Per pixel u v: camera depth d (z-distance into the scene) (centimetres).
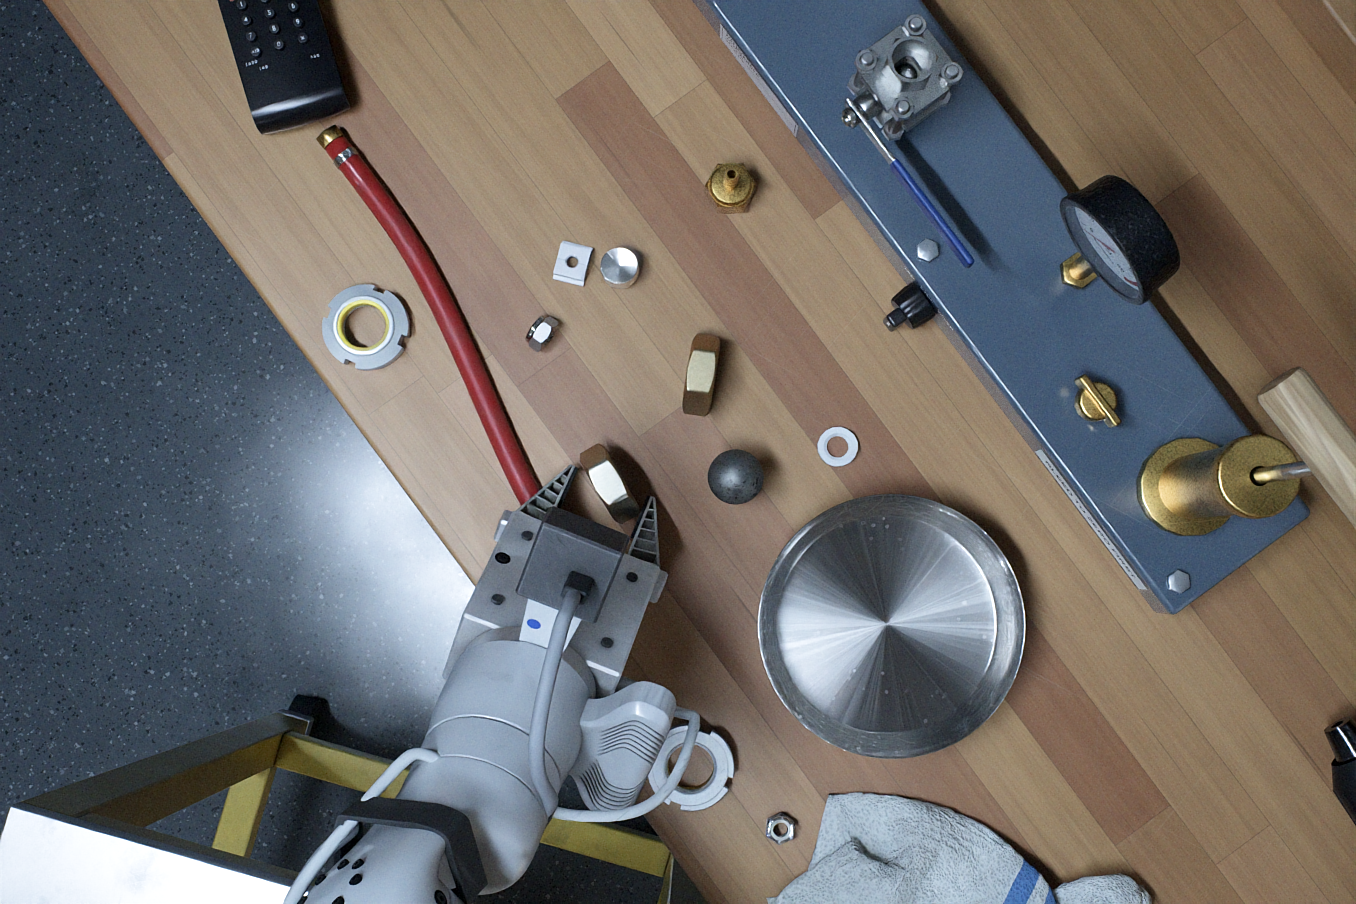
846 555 105.1
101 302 197.8
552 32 107.9
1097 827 105.5
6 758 195.3
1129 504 102.4
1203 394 102.8
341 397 106.9
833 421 106.7
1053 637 106.1
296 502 196.6
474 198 107.4
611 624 94.0
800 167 107.5
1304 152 107.5
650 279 107.2
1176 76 107.7
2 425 197.1
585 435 106.7
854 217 107.3
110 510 196.6
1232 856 105.4
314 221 107.4
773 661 102.8
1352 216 107.3
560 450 106.7
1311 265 107.1
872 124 103.6
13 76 199.1
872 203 103.3
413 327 107.1
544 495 103.4
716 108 107.7
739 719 105.8
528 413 106.8
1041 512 106.4
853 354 106.9
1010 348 102.9
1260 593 106.2
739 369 106.9
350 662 195.7
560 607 83.2
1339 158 107.5
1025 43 107.9
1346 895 105.3
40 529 196.5
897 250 103.3
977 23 107.9
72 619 196.0
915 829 103.3
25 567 196.3
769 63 103.8
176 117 107.7
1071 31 107.9
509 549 95.7
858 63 95.8
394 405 106.8
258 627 195.9
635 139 107.6
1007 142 103.5
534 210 107.4
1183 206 107.3
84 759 195.2
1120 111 107.6
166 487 196.7
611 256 105.3
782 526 106.4
